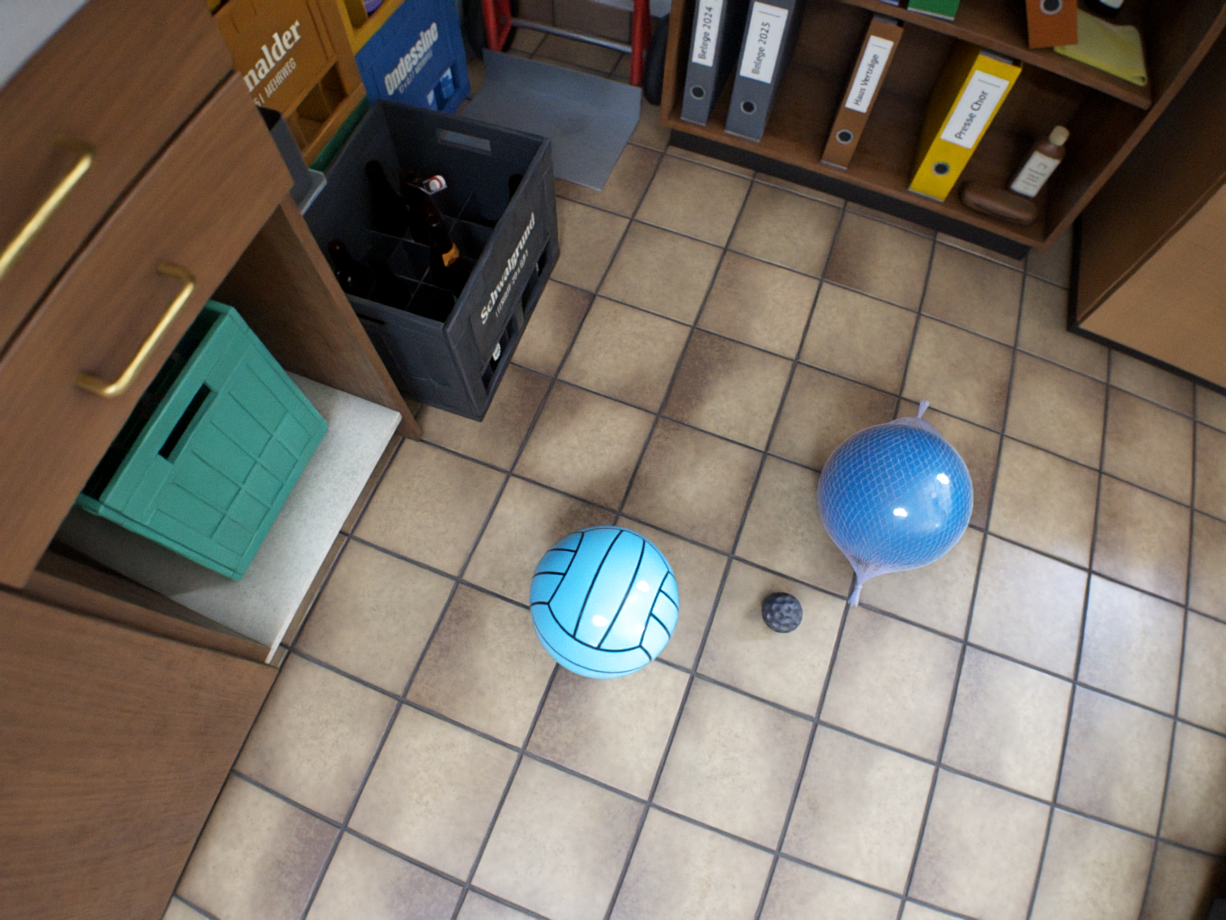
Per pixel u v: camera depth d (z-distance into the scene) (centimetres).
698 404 122.7
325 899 92.1
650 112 150.0
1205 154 92.5
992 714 103.4
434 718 102.0
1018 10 102.4
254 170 57.1
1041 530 115.0
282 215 66.4
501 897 93.1
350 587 109.2
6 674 48.2
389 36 115.4
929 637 107.9
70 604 55.5
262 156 57.3
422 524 113.4
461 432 119.7
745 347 127.4
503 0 139.7
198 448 79.0
